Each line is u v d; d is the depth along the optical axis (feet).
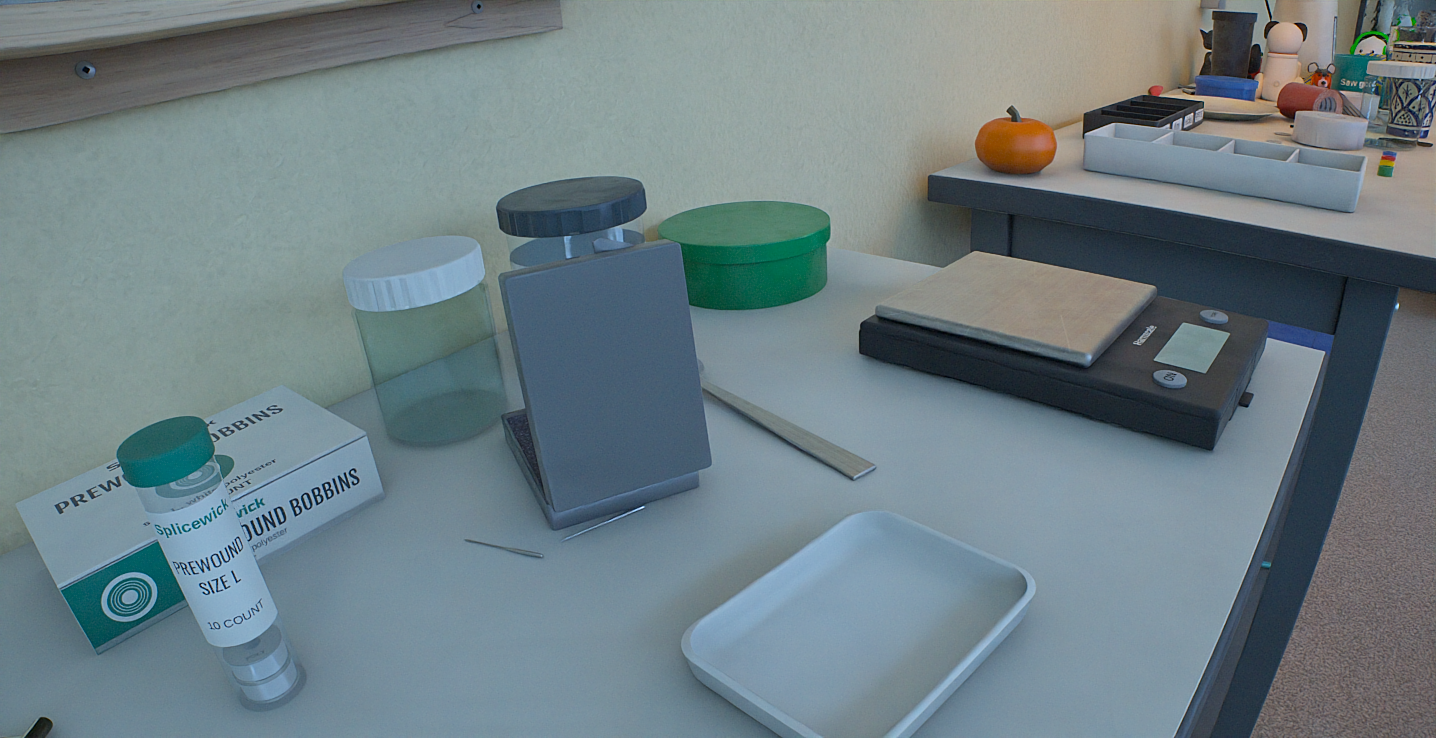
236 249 1.300
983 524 1.042
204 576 0.728
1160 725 0.730
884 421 1.295
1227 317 1.388
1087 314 1.376
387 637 0.917
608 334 0.987
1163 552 0.958
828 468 1.186
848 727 0.755
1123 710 0.753
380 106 1.426
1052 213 2.592
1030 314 1.388
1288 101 3.895
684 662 0.865
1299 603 2.609
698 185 2.111
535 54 1.643
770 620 0.896
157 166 1.163
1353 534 5.405
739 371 1.490
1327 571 5.094
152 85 1.088
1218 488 1.065
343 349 1.507
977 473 1.147
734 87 2.110
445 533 1.099
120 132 1.107
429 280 1.196
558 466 1.006
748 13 2.071
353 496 1.144
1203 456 1.138
